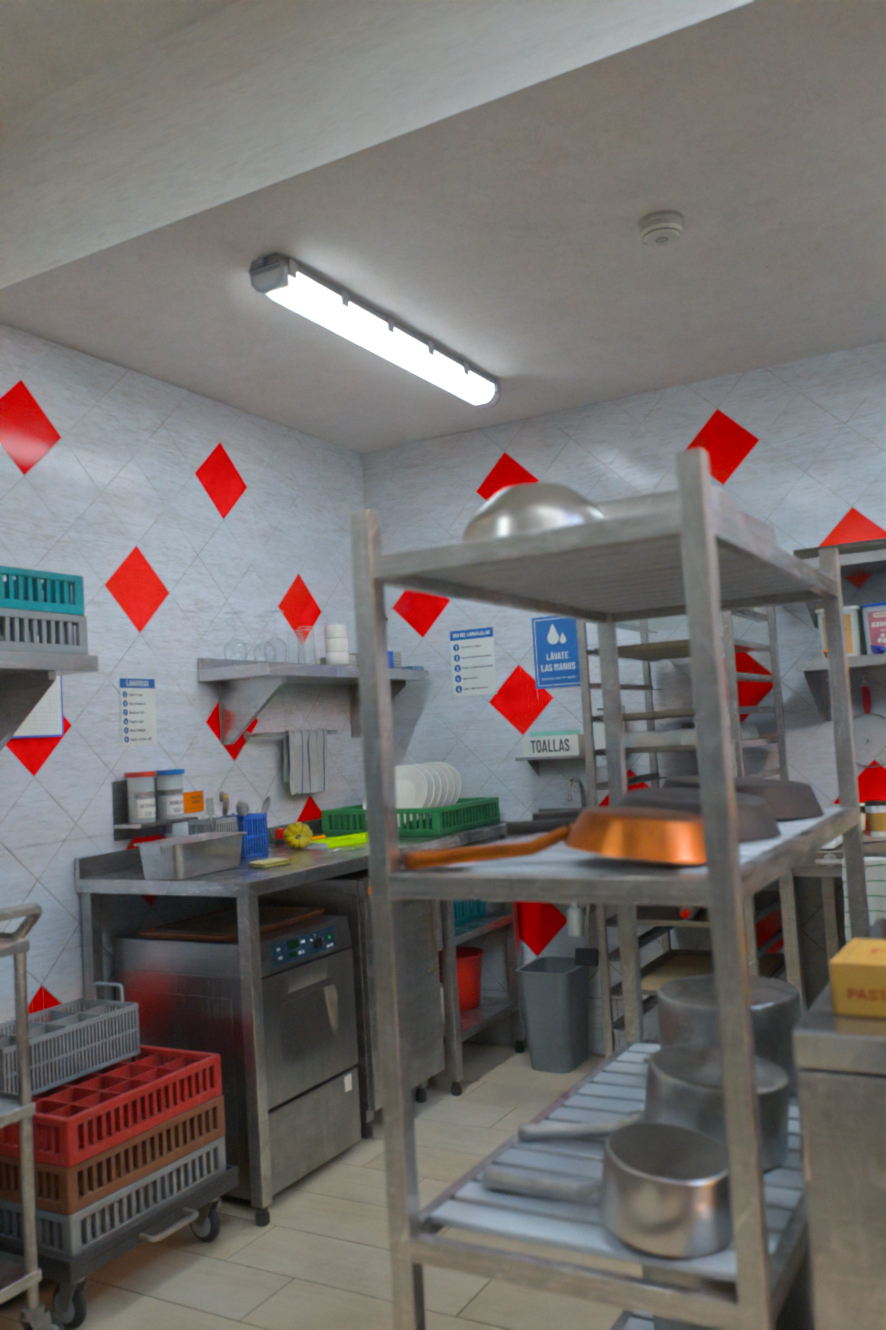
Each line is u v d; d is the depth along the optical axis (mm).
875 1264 1127
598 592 1771
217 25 2464
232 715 3676
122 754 3294
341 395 3846
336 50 2294
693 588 1151
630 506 1564
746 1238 1103
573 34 2021
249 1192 2837
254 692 3632
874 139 2329
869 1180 1133
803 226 2727
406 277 2893
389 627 4545
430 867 1378
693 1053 1565
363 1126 3317
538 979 3857
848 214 2675
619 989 3290
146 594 3440
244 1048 2777
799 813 1699
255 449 3996
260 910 3393
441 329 3278
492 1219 1338
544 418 4219
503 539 1267
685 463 1160
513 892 1247
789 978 3007
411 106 2196
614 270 2926
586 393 3990
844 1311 1141
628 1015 2061
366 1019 3283
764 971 3451
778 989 1793
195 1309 2354
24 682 2626
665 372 3803
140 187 2569
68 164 2696
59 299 2899
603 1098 1752
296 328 3202
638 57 1995
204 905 3551
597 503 1591
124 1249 2359
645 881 1170
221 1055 2897
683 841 1224
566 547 1228
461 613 4376
